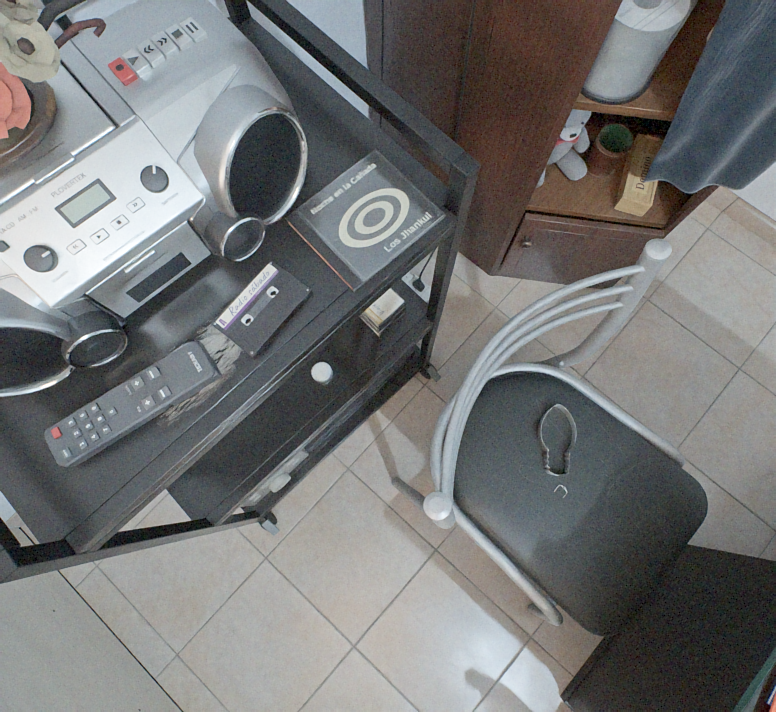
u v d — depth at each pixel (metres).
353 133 0.613
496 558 0.838
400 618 1.223
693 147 0.828
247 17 0.658
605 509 0.835
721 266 1.433
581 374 1.363
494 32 0.781
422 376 1.369
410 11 0.871
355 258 0.563
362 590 1.240
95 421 0.509
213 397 0.536
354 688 1.188
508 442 0.865
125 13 0.474
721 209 1.467
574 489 0.844
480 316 1.408
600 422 0.872
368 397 1.229
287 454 0.902
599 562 0.816
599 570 0.813
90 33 0.469
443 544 1.263
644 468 0.851
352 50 1.019
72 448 0.503
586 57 0.706
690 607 1.028
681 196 1.098
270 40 0.649
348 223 0.573
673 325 1.393
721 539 1.255
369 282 0.565
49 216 0.439
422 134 0.520
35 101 0.435
